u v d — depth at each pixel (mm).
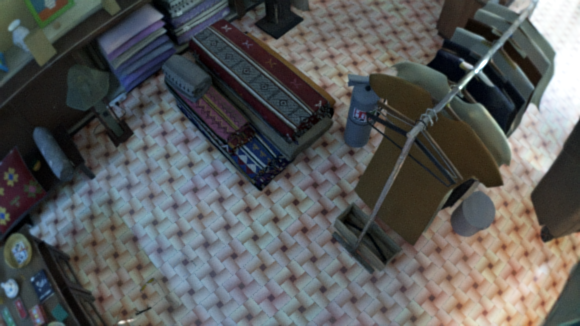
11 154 2457
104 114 2863
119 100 3307
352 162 2998
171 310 2531
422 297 2501
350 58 3475
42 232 2811
